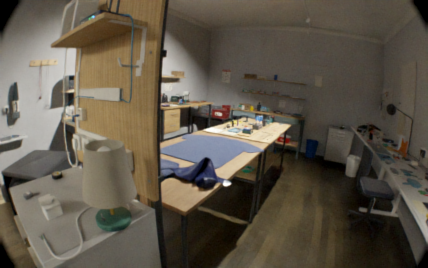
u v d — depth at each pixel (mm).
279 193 2557
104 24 499
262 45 4377
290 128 4435
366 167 1585
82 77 814
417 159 1580
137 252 630
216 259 1449
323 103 3996
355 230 1696
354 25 2839
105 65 711
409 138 1787
